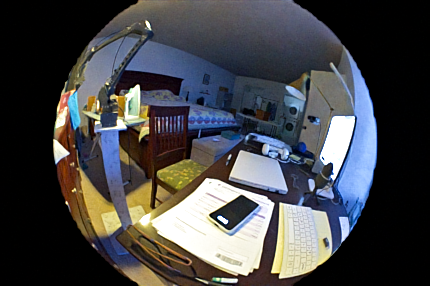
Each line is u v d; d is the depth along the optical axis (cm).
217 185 45.2
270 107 563.7
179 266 16.4
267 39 195.5
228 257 20.1
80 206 40.3
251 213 33.1
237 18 146.2
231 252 21.5
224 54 356.7
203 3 109.5
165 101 291.8
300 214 33.1
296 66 277.4
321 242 20.5
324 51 132.5
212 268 17.4
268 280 13.4
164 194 138.4
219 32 213.5
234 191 43.5
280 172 59.8
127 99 89.0
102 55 176.2
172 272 14.5
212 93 554.7
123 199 68.1
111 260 30.2
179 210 31.0
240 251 21.9
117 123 60.0
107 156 55.5
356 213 70.0
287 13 86.1
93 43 119.5
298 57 219.7
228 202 36.3
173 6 112.6
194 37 252.8
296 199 43.2
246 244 23.9
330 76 141.9
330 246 16.6
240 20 151.0
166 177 93.8
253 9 108.0
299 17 80.4
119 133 213.1
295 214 33.5
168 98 321.9
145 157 149.8
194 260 18.7
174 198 35.5
